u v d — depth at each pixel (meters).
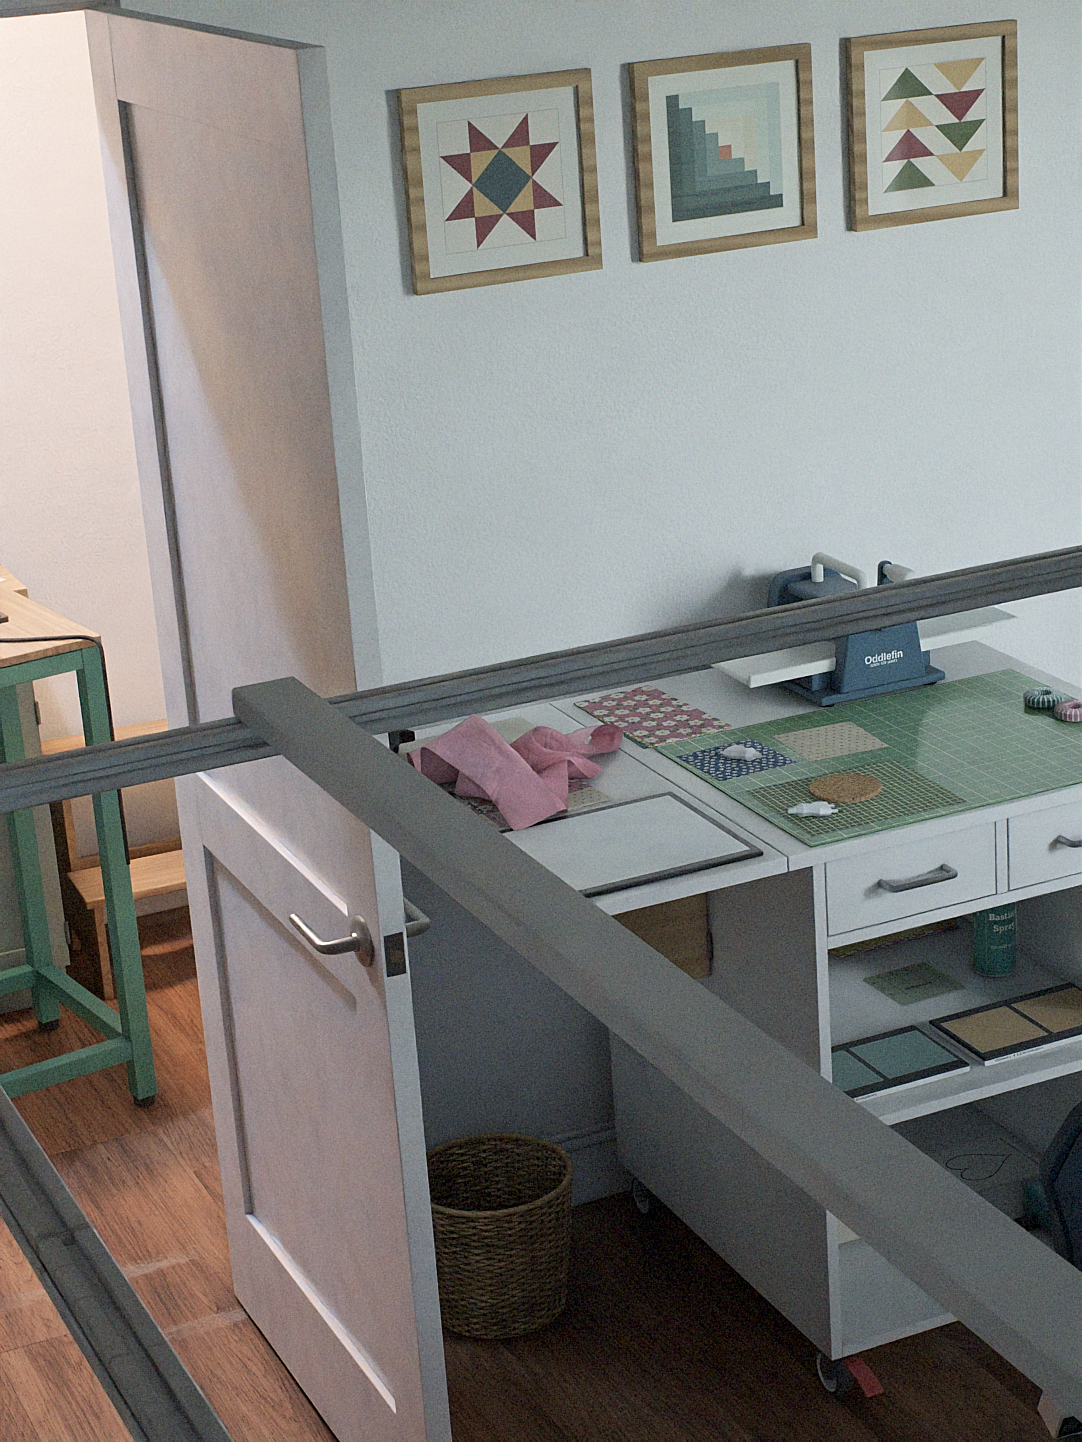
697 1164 4.306
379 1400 3.808
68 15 5.415
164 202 3.672
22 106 5.425
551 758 3.976
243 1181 4.271
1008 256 4.546
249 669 3.734
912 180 4.416
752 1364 4.189
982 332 4.565
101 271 5.579
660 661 1.554
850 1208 0.924
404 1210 3.532
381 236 4.082
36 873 5.357
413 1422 3.679
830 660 4.248
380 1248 3.662
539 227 4.168
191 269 3.620
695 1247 4.524
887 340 4.493
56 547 5.695
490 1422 4.087
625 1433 4.039
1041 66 4.475
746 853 3.695
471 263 4.138
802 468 4.491
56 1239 0.957
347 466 3.222
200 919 4.185
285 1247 4.150
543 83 4.099
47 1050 5.376
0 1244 4.674
